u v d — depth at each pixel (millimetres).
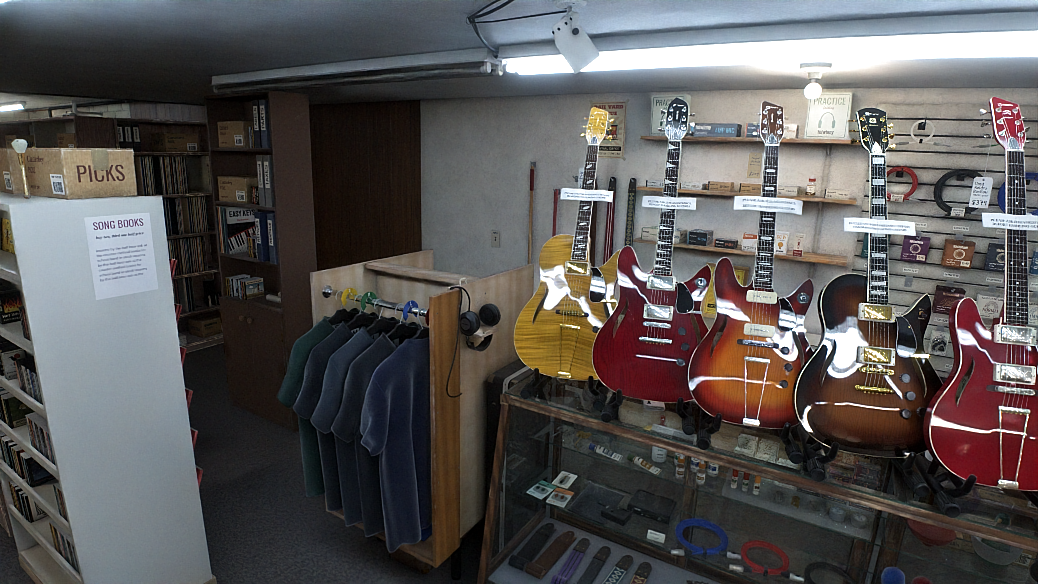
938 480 1418
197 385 4237
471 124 3924
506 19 1478
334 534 2634
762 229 1683
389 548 1970
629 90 3194
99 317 1772
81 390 1754
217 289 5404
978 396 1348
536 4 1431
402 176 4351
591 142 2052
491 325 2097
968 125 2467
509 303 2306
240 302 3586
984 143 2447
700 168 3162
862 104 2690
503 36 1837
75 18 1615
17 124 4888
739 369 1644
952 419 1358
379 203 4535
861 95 2685
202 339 5029
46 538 2070
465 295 2031
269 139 3157
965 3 1225
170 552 2087
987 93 2421
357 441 1888
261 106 3115
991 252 2461
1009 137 1422
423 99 4098
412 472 1939
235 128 3329
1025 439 1306
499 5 1358
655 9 1438
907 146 2608
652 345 1789
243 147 3314
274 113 3123
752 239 2885
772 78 2518
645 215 3385
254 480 3042
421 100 4117
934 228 2611
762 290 1667
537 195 3752
